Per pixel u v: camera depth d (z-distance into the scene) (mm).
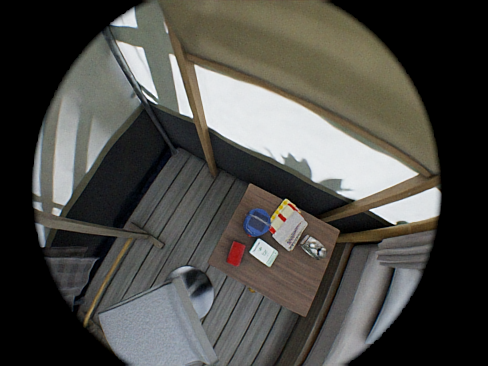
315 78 341
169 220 1345
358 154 551
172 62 628
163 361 516
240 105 656
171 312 563
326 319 836
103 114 793
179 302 529
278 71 376
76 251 721
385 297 700
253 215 654
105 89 733
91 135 788
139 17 484
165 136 1261
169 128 1205
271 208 817
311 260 752
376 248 783
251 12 276
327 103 390
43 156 585
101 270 1220
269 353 1086
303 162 769
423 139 305
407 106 273
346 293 806
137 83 878
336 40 250
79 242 982
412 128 304
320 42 268
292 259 753
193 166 1480
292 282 725
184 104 858
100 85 702
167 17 351
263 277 730
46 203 677
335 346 666
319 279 729
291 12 245
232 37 351
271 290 715
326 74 317
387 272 734
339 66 287
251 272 736
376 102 307
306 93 400
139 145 1125
